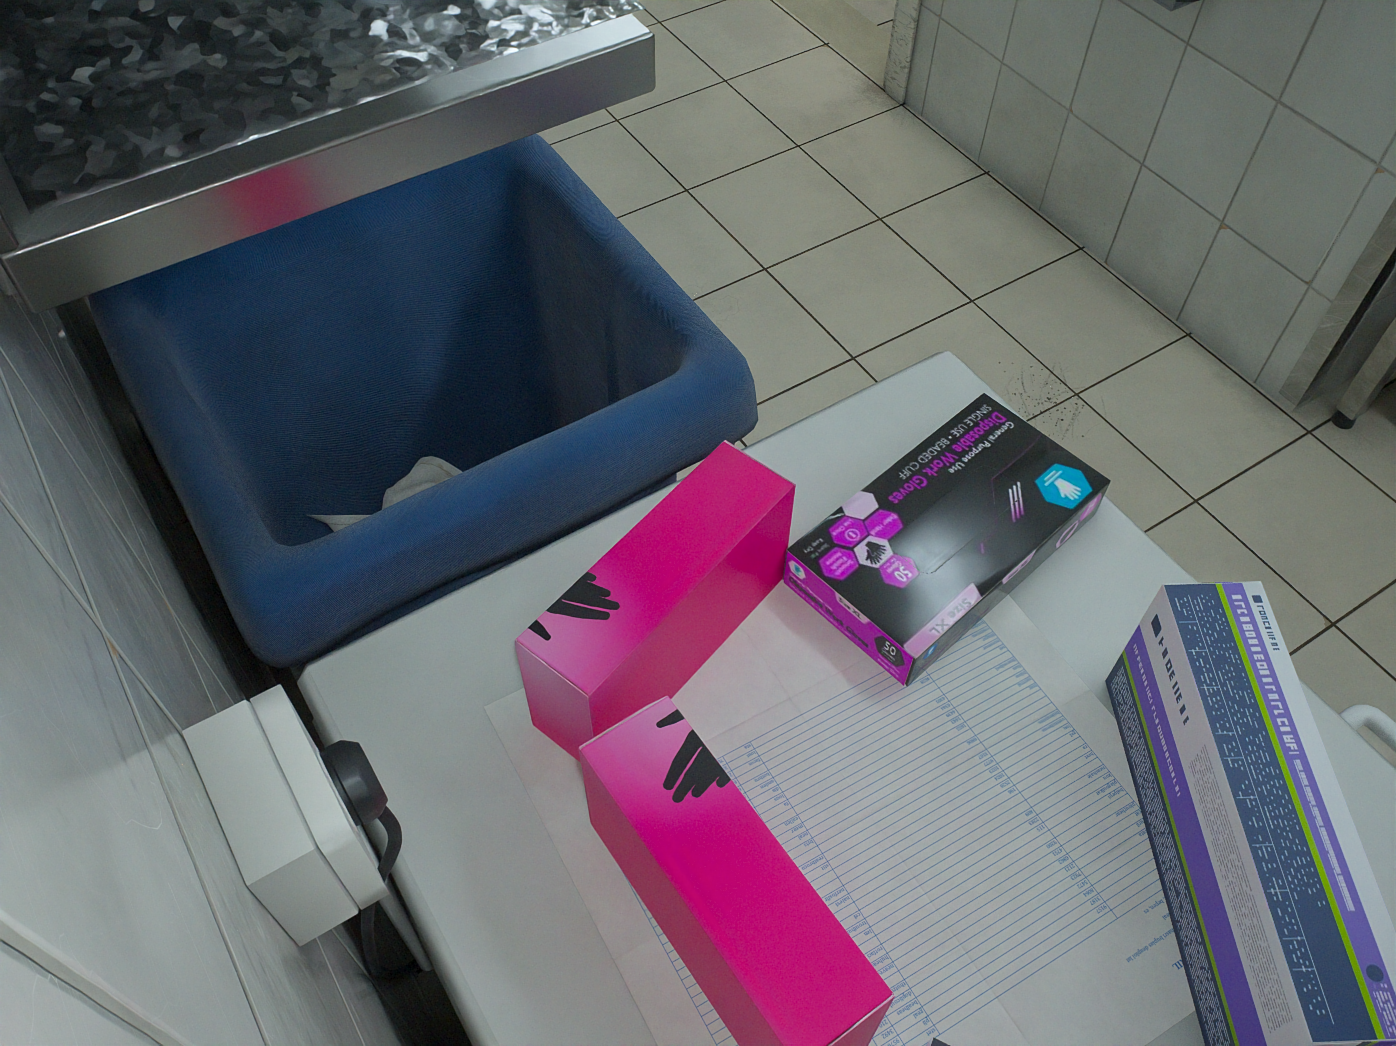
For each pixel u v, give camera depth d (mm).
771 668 878
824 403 2184
